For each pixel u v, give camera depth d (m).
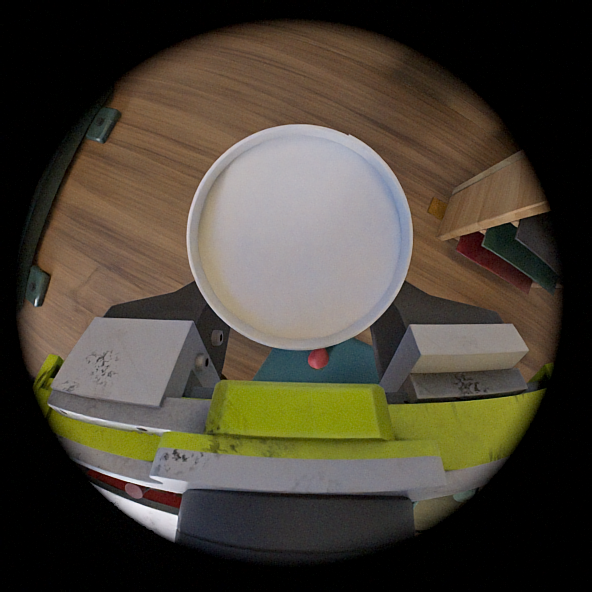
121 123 0.274
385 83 0.275
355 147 0.057
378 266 0.069
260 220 0.068
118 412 0.054
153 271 0.281
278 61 0.274
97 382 0.058
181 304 0.085
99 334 0.071
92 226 0.278
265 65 0.274
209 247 0.071
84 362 0.063
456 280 0.284
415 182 0.280
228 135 0.277
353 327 0.071
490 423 0.058
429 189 0.280
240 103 0.275
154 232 0.280
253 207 0.067
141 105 0.274
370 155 0.056
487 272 0.284
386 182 0.062
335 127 0.277
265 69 0.274
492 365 0.067
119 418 0.053
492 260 0.251
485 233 0.212
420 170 0.279
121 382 0.059
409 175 0.280
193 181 0.278
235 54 0.273
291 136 0.061
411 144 0.278
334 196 0.064
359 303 0.072
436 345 0.065
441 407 0.063
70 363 0.062
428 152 0.279
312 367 0.285
